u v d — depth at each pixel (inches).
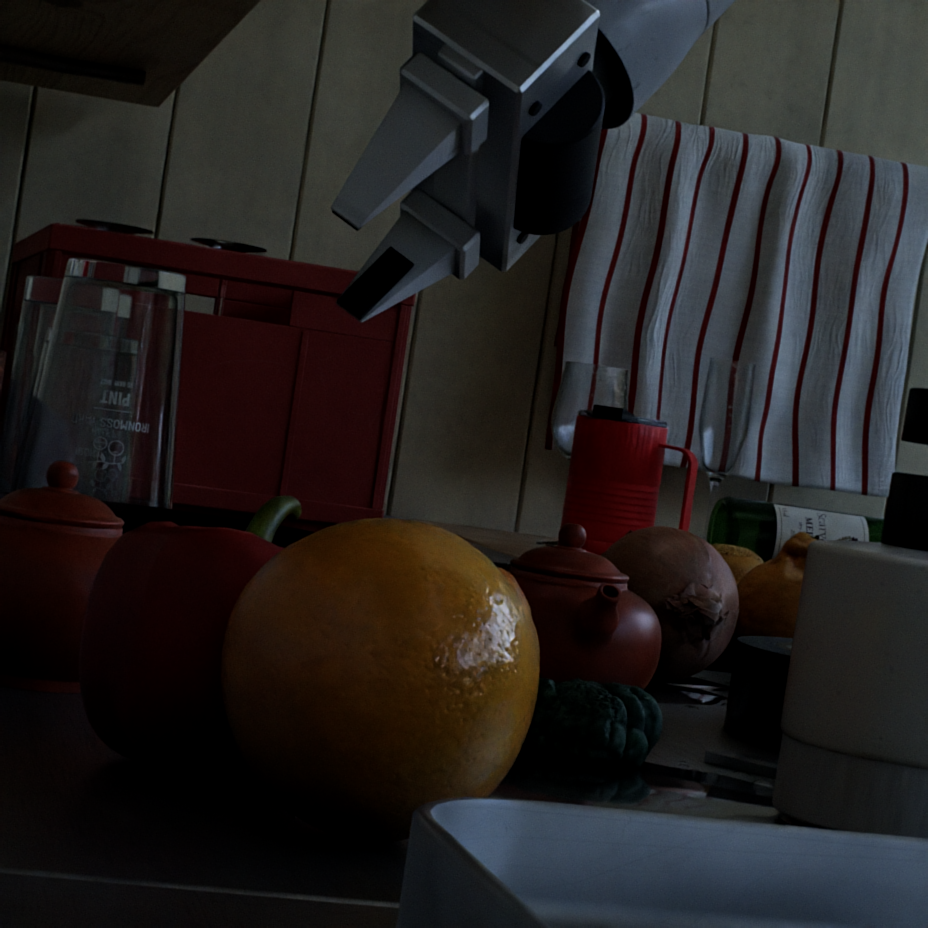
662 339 92.92
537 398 95.62
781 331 94.07
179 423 69.86
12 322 80.30
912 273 95.87
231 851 20.71
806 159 94.34
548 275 95.48
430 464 94.55
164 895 18.53
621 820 18.50
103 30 70.61
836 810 25.94
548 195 32.73
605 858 18.48
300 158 92.57
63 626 28.45
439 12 30.79
